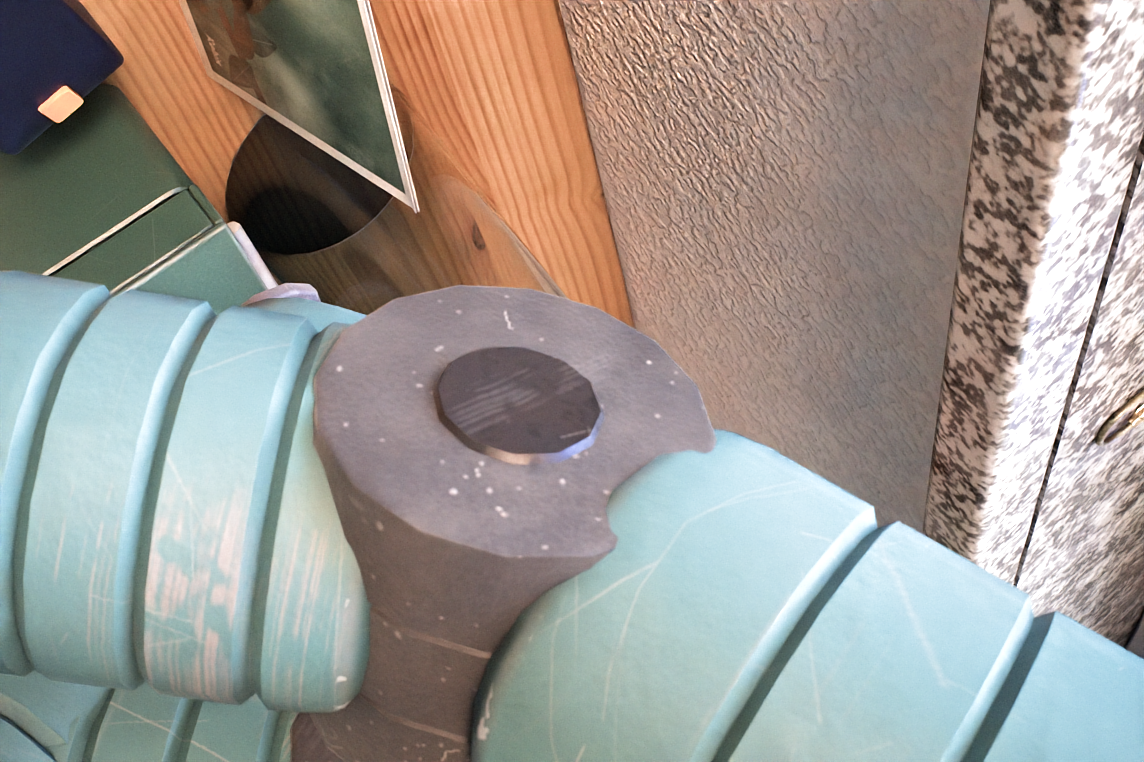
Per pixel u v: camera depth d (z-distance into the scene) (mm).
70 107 364
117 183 402
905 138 379
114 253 387
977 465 394
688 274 613
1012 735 68
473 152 564
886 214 417
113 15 421
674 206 574
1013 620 76
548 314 90
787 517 78
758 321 573
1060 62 252
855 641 71
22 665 84
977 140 291
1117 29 247
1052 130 267
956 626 74
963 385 369
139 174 402
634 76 523
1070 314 337
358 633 80
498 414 81
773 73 423
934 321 433
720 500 78
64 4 330
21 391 78
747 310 576
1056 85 257
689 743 71
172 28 437
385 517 74
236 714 106
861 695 70
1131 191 308
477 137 559
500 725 76
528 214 614
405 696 82
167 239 386
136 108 449
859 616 72
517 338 88
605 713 72
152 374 79
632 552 75
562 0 538
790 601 73
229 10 409
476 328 88
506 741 76
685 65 476
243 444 78
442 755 85
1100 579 603
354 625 79
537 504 76
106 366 79
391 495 75
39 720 100
